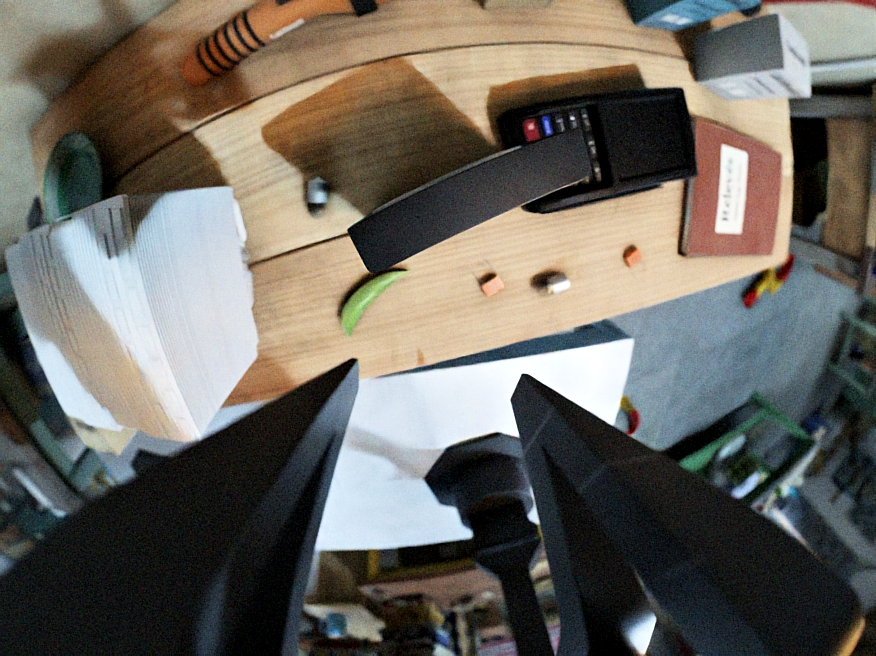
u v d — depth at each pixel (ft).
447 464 1.541
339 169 0.725
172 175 0.631
